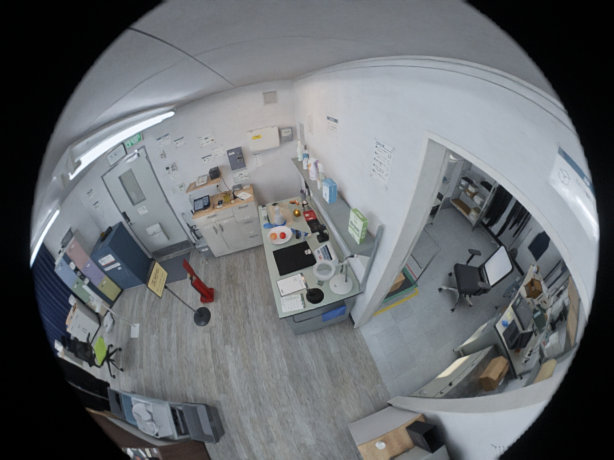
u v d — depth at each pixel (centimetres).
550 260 120.4
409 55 32.8
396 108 56.0
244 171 241.3
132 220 205.9
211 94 140.8
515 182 23.1
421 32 13.3
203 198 216.4
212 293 231.1
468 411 34.0
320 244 184.9
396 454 48.8
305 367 171.3
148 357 150.3
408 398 110.0
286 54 46.4
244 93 162.3
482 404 30.4
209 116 166.7
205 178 211.6
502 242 259.2
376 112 68.8
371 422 99.2
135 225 214.7
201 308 218.1
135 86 17.2
